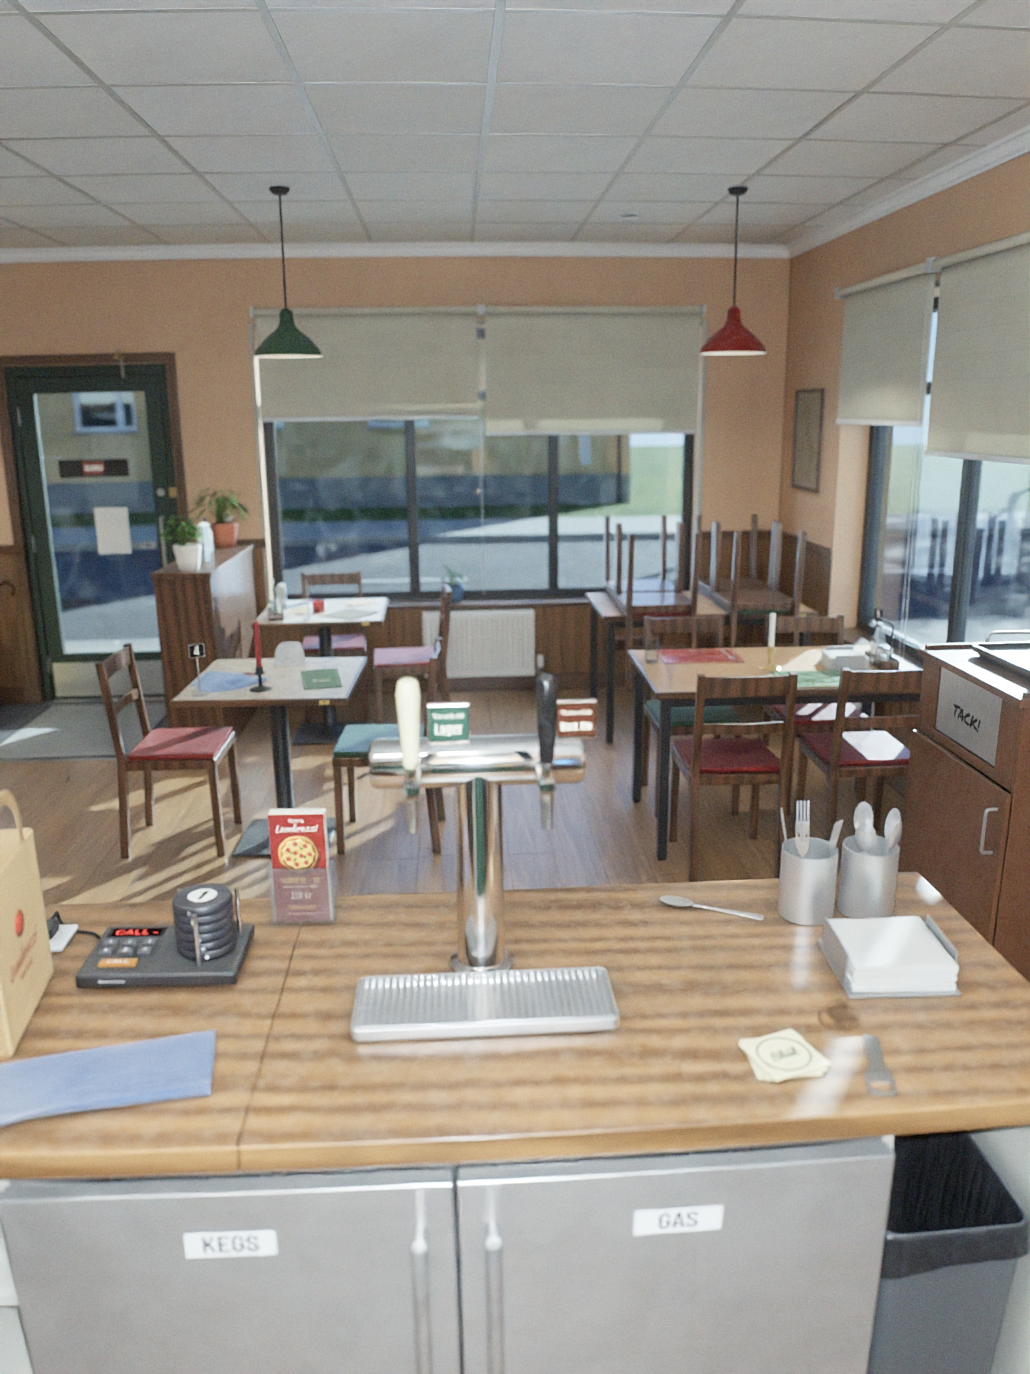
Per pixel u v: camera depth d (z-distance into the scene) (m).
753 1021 1.519
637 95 3.227
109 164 3.986
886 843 1.852
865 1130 1.317
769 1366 1.423
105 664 4.089
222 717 5.460
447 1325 1.364
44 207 4.758
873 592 5.717
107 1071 1.405
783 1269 1.378
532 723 6.084
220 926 1.648
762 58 2.874
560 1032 1.495
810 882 1.779
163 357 6.122
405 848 4.349
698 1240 1.354
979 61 2.867
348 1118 1.315
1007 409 3.777
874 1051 1.437
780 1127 1.306
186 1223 1.293
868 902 1.799
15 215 4.918
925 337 4.423
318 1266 1.324
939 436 4.328
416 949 1.738
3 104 3.164
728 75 3.027
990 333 3.881
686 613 5.478
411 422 6.496
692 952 1.719
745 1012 1.543
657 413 6.387
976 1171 1.652
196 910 1.624
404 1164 1.282
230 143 3.730
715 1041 1.472
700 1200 1.337
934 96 3.207
